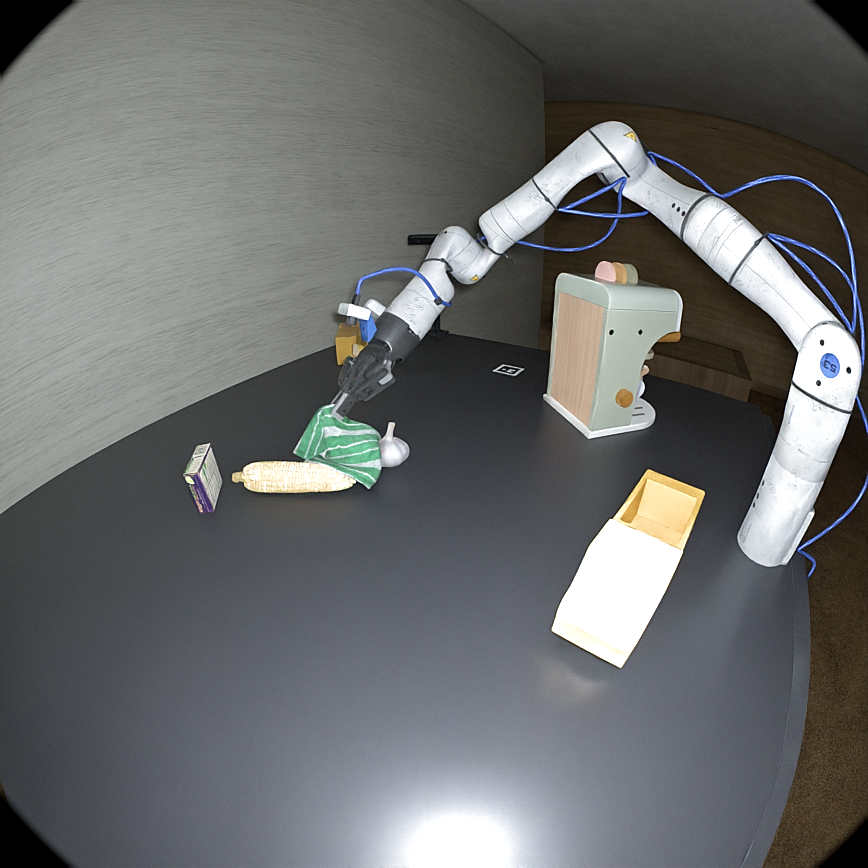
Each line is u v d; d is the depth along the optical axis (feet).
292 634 1.232
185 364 3.040
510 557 1.578
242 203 2.963
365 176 4.024
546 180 1.667
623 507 1.274
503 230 1.896
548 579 1.466
